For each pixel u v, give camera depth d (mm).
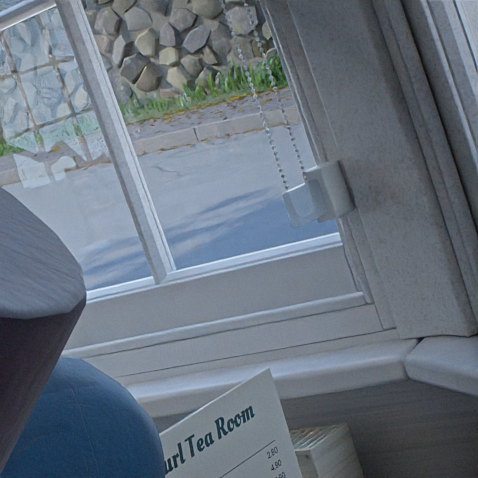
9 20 1764
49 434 101
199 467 684
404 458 1534
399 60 1310
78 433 101
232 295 1671
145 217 1740
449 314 1391
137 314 1786
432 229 1358
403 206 1397
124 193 1736
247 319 1618
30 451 100
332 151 1457
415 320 1443
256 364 1617
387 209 1416
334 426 1518
